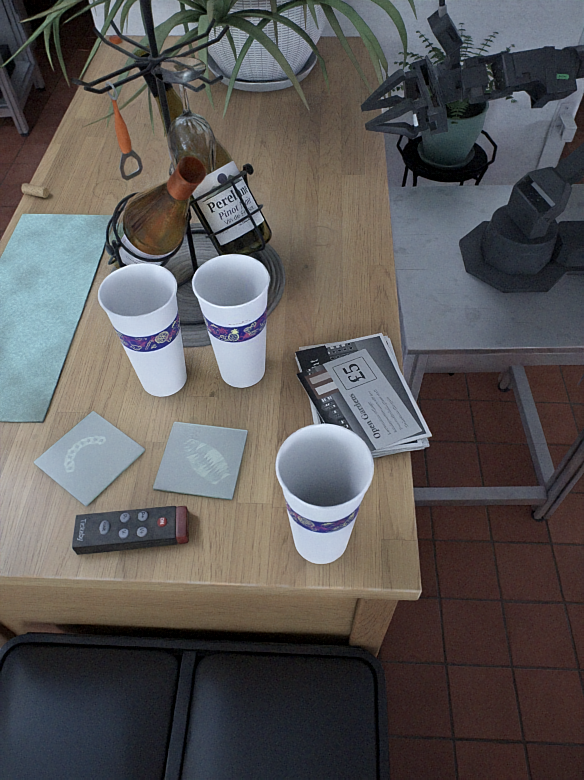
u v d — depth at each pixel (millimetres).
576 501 1694
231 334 721
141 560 678
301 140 1182
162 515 687
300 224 1028
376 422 762
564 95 909
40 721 817
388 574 665
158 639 896
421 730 1363
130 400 811
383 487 728
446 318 1117
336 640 932
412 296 1153
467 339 1086
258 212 879
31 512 715
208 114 1244
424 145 1453
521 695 1402
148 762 794
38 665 865
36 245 999
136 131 1209
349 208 1052
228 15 1067
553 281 1159
